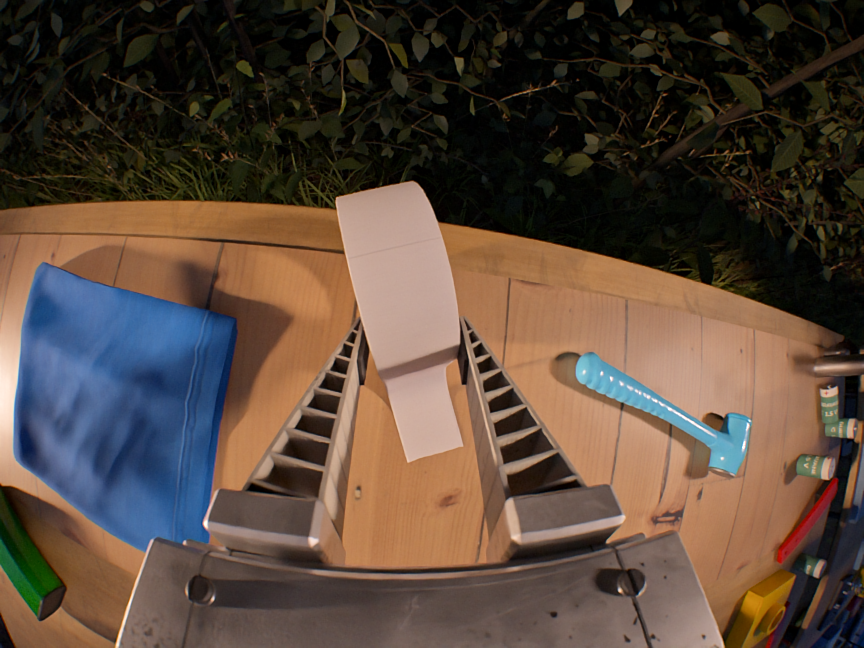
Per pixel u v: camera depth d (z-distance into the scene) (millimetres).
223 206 200
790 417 233
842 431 212
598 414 206
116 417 160
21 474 140
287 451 92
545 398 204
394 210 122
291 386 188
